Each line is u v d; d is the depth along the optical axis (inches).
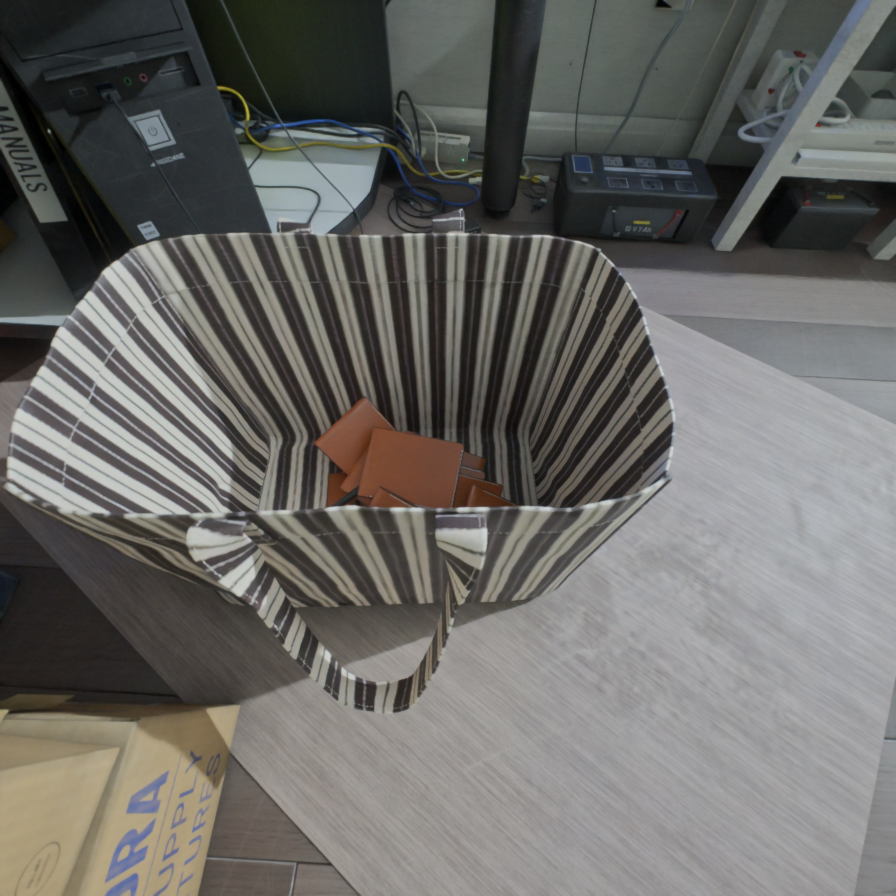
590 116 38.02
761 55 33.97
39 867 9.41
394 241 14.15
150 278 14.13
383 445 20.25
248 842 16.03
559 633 19.78
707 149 37.70
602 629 19.91
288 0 28.53
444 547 9.09
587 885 15.61
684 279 32.41
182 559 12.48
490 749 17.56
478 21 33.10
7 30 14.80
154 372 15.16
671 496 23.35
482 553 8.75
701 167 33.12
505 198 33.65
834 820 16.70
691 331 29.60
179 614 19.81
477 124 38.81
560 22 32.90
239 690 18.37
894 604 20.82
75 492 11.54
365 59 31.04
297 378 20.21
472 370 20.25
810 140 28.54
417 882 15.54
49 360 11.21
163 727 13.07
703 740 17.87
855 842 16.39
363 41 30.16
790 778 17.30
